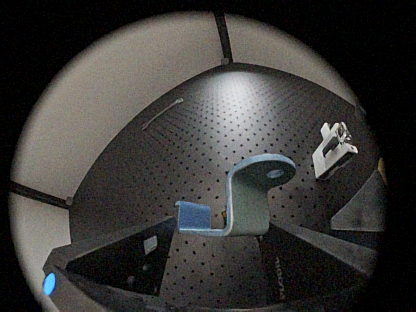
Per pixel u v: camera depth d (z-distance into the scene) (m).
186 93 0.393
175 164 0.279
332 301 0.091
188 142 0.288
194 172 0.255
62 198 0.433
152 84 0.391
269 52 0.252
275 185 0.070
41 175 0.275
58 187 0.384
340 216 0.059
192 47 0.307
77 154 0.384
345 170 0.145
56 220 0.360
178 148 0.292
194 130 0.297
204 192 0.235
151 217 0.256
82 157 0.413
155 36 0.198
